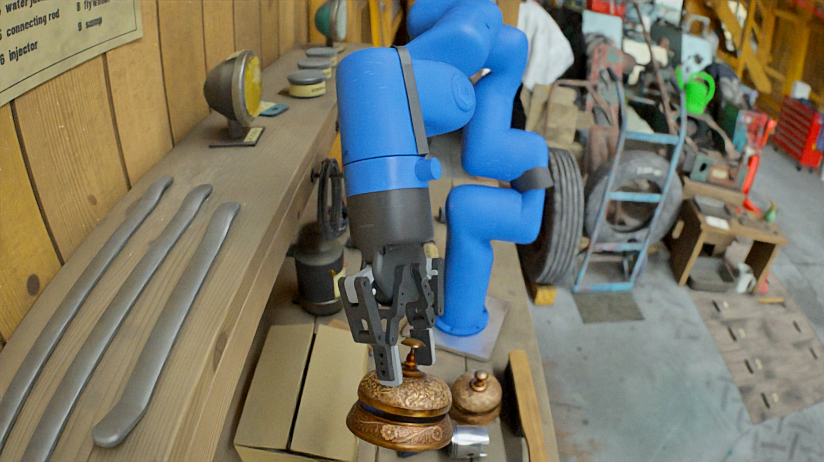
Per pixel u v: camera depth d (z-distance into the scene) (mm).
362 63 378
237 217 473
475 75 3189
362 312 354
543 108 2626
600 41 3539
